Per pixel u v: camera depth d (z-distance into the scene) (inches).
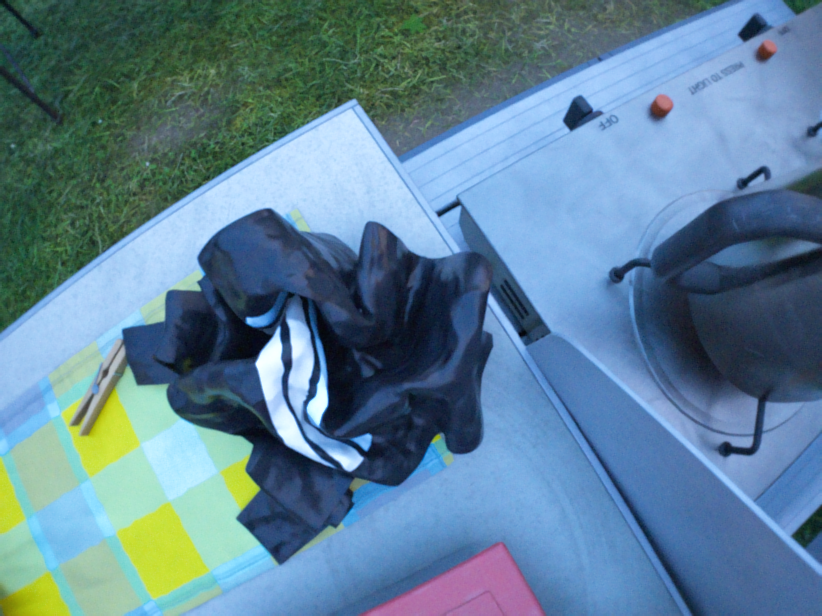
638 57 17.99
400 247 10.99
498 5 51.41
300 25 50.76
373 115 48.01
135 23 50.98
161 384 11.09
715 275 9.75
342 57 49.65
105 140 46.36
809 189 7.53
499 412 11.22
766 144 13.81
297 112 47.75
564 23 50.90
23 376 11.31
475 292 9.55
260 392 8.30
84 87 49.65
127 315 11.68
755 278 8.68
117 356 10.95
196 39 50.66
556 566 10.45
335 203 12.30
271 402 8.44
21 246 44.35
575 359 8.80
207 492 10.74
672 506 8.28
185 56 50.02
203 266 8.87
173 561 10.31
